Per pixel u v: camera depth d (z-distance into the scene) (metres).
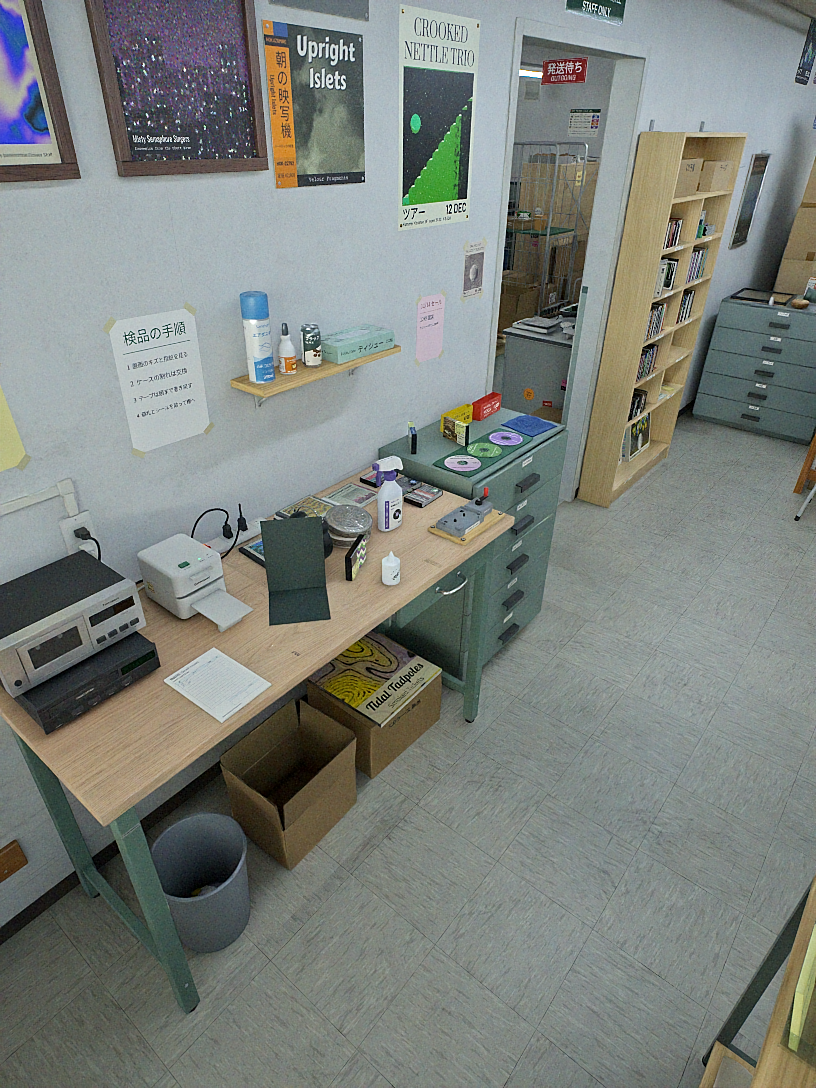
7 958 1.688
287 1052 1.523
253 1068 1.497
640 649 2.717
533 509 2.388
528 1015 1.592
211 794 2.107
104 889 1.691
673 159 2.811
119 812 1.106
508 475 2.132
